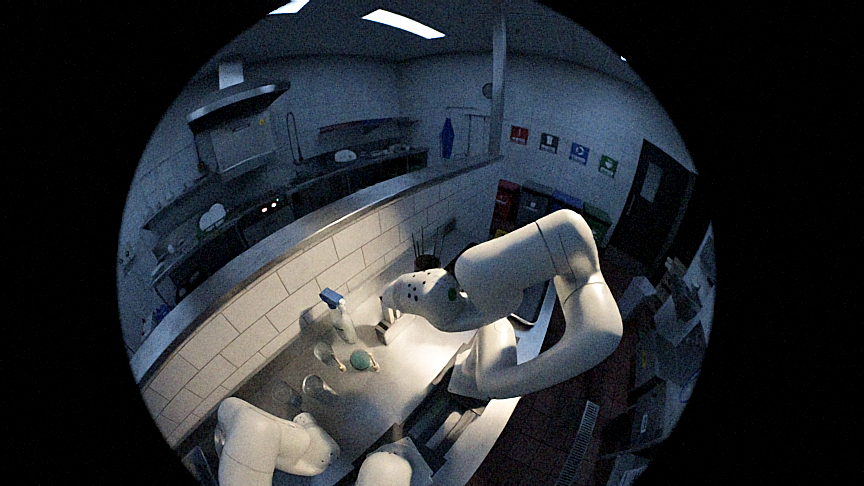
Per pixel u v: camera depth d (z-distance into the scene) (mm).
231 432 136
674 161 806
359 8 684
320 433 352
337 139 2871
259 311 476
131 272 763
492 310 284
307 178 2563
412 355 662
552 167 2483
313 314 660
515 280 242
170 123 615
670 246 1466
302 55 1473
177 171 1071
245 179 1894
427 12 859
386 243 826
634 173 1549
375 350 675
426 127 3415
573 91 1498
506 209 2994
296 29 749
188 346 289
